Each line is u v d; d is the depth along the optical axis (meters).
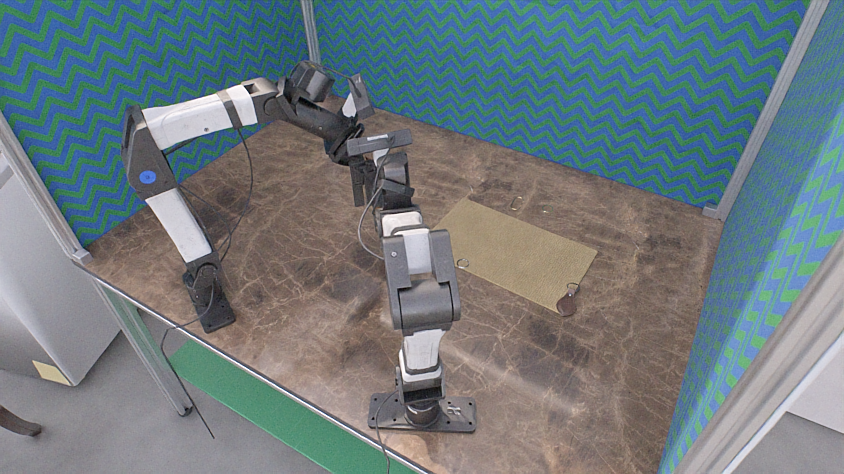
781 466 1.691
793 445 1.743
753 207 1.014
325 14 1.711
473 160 1.614
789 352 0.411
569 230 1.385
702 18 1.176
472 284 1.248
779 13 1.095
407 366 0.861
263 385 1.644
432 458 0.945
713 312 1.008
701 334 1.050
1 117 1.046
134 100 1.319
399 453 0.955
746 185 1.244
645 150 1.435
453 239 1.354
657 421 0.995
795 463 1.698
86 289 1.825
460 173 1.566
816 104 0.780
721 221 1.412
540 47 1.412
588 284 1.248
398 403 1.013
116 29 1.217
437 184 1.527
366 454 1.485
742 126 1.269
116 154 1.327
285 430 1.536
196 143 1.535
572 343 1.126
